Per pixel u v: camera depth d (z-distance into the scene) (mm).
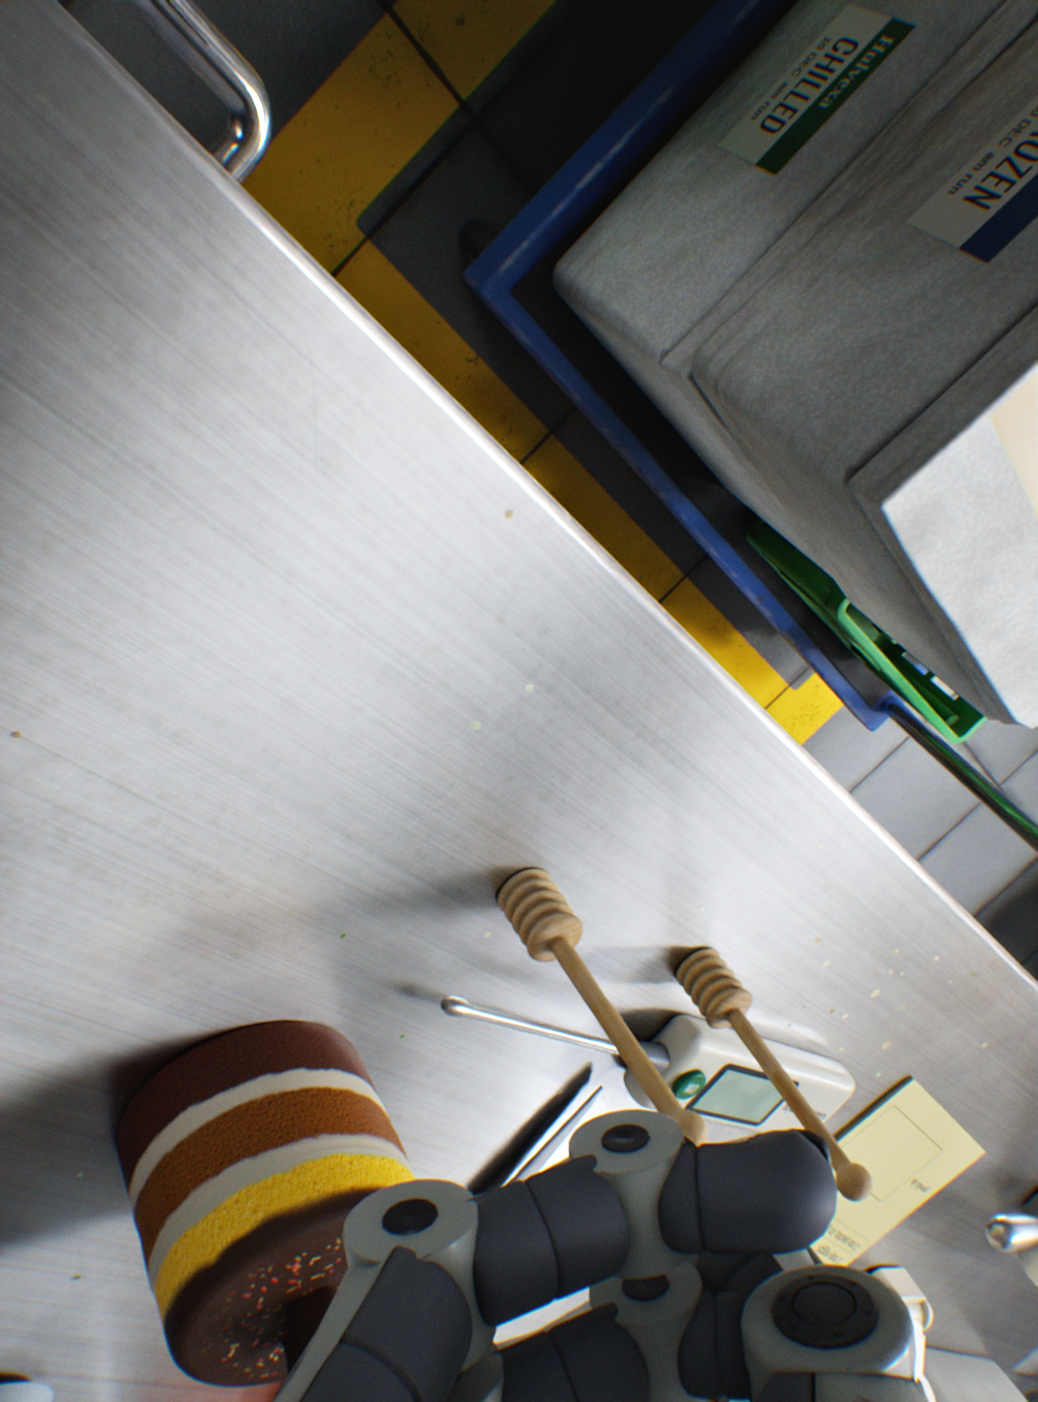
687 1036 522
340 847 393
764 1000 559
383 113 1117
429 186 1172
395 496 329
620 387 1182
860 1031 616
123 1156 416
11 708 316
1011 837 2336
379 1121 416
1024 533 839
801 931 539
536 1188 224
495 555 354
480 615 364
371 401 311
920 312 814
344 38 1068
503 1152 537
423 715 377
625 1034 393
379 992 441
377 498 327
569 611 378
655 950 500
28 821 338
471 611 362
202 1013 409
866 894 545
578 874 452
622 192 1063
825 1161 231
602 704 407
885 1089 666
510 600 366
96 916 367
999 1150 790
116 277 269
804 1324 219
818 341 851
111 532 301
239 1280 367
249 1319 382
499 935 452
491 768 402
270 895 392
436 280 1228
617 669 401
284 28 1044
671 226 1007
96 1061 401
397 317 1232
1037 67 857
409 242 1194
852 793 2032
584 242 1065
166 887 372
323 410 307
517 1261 217
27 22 236
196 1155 389
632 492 1483
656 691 415
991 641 892
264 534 319
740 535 1358
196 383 289
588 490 1453
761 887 507
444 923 435
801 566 1273
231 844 373
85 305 269
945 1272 879
